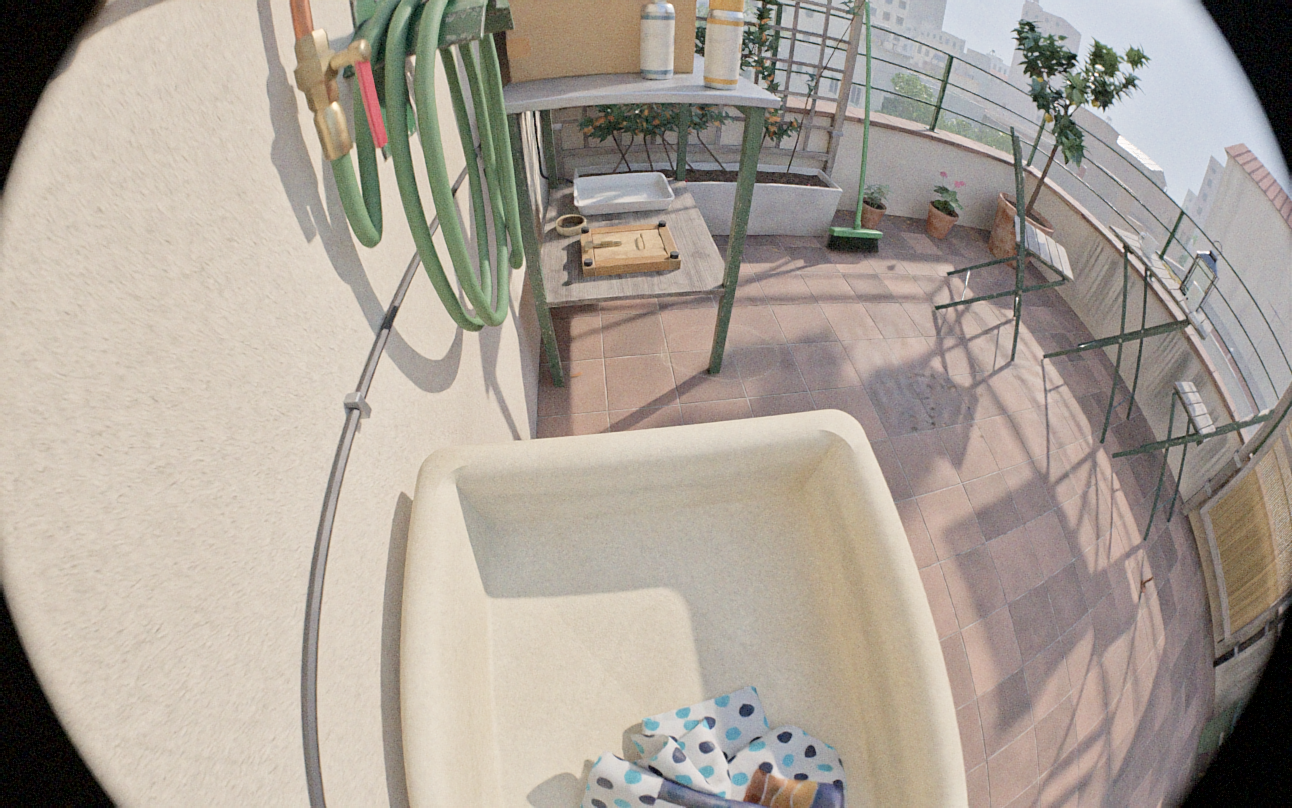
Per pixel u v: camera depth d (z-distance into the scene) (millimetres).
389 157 334
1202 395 719
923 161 1782
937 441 1113
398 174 272
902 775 201
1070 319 1596
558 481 354
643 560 399
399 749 222
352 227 258
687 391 1224
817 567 390
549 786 253
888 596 276
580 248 1129
